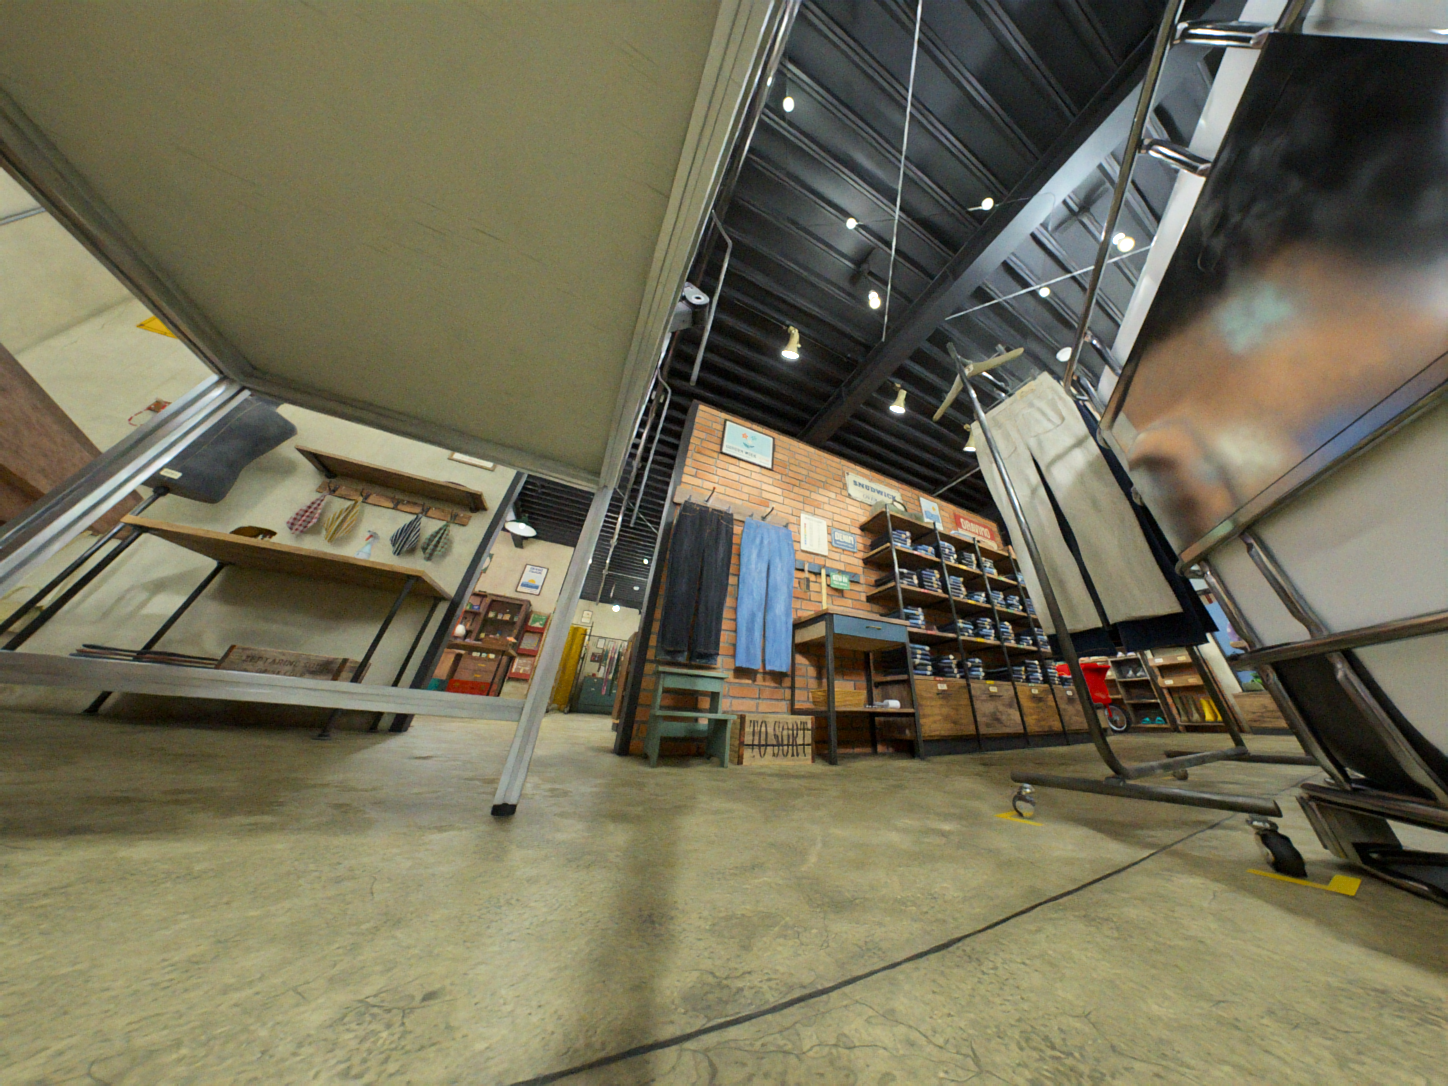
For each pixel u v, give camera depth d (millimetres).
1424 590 360
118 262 517
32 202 1496
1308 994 258
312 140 428
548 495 5048
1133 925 362
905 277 2409
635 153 448
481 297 622
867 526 3264
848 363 3061
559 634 868
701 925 362
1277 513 515
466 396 835
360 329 676
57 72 366
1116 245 2092
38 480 760
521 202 496
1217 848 569
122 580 1457
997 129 1713
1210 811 794
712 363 3113
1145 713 4927
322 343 705
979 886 462
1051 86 1527
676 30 355
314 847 447
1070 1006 257
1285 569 518
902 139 1780
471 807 689
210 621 1541
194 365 1925
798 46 1511
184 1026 198
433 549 2089
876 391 3258
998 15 1362
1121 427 822
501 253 557
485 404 858
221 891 331
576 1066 202
